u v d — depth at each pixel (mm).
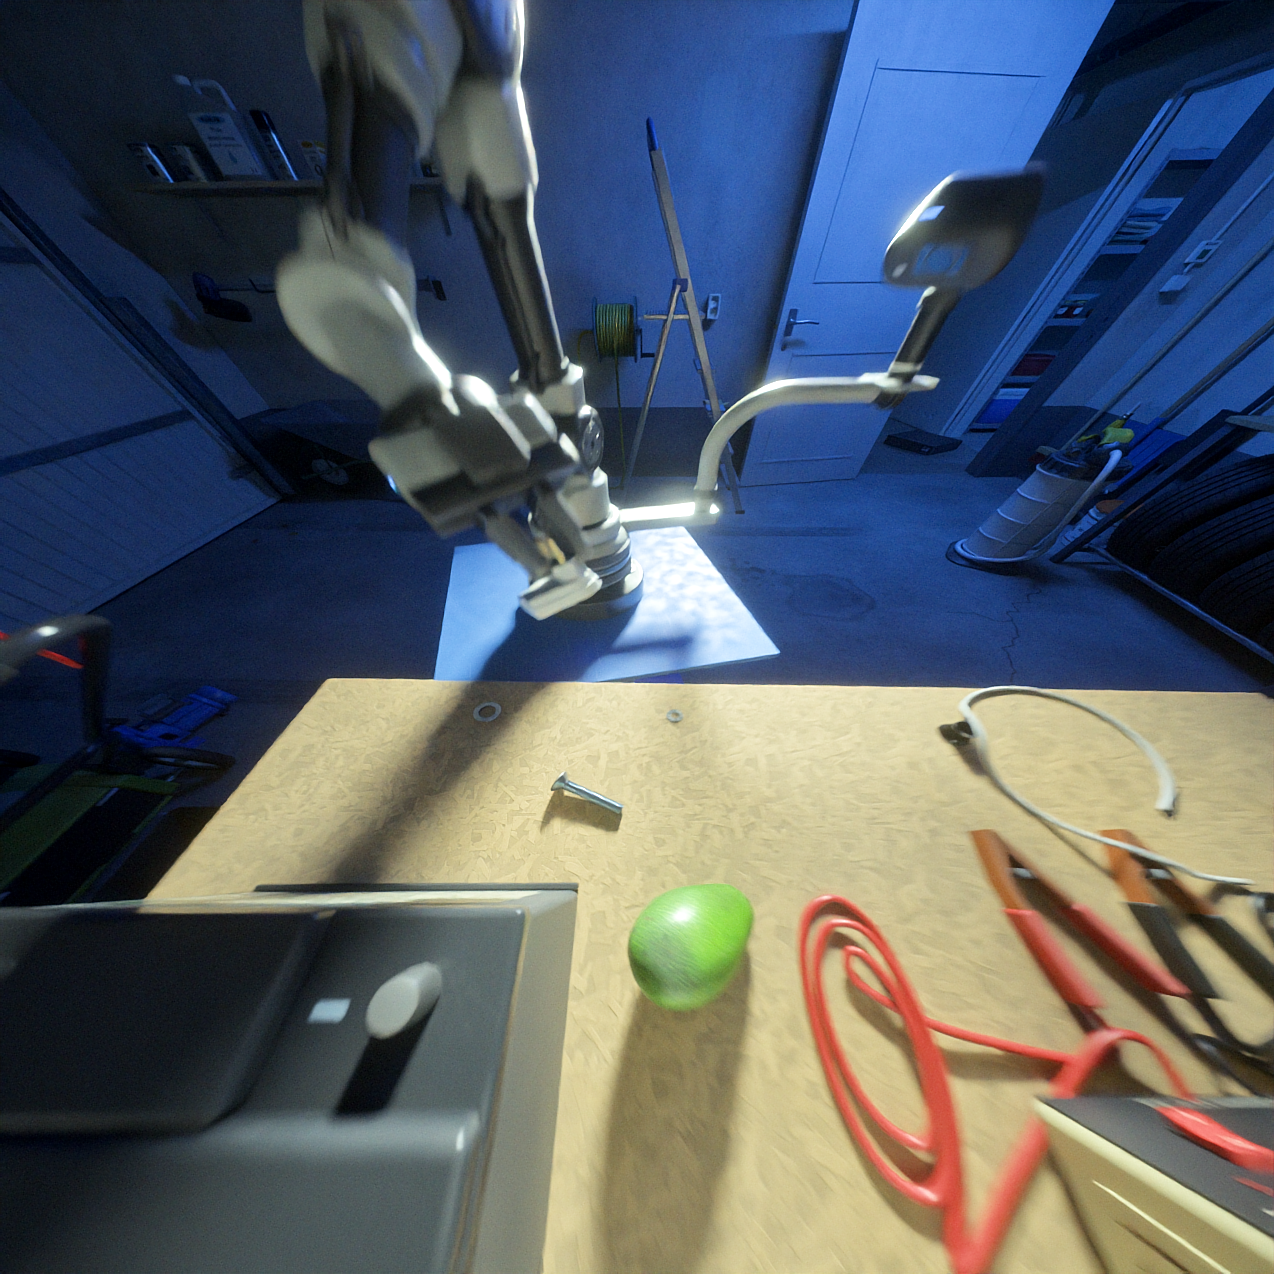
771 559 1997
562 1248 181
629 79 1413
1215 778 346
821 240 1634
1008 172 268
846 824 319
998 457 2652
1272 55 1656
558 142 1540
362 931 145
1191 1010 237
